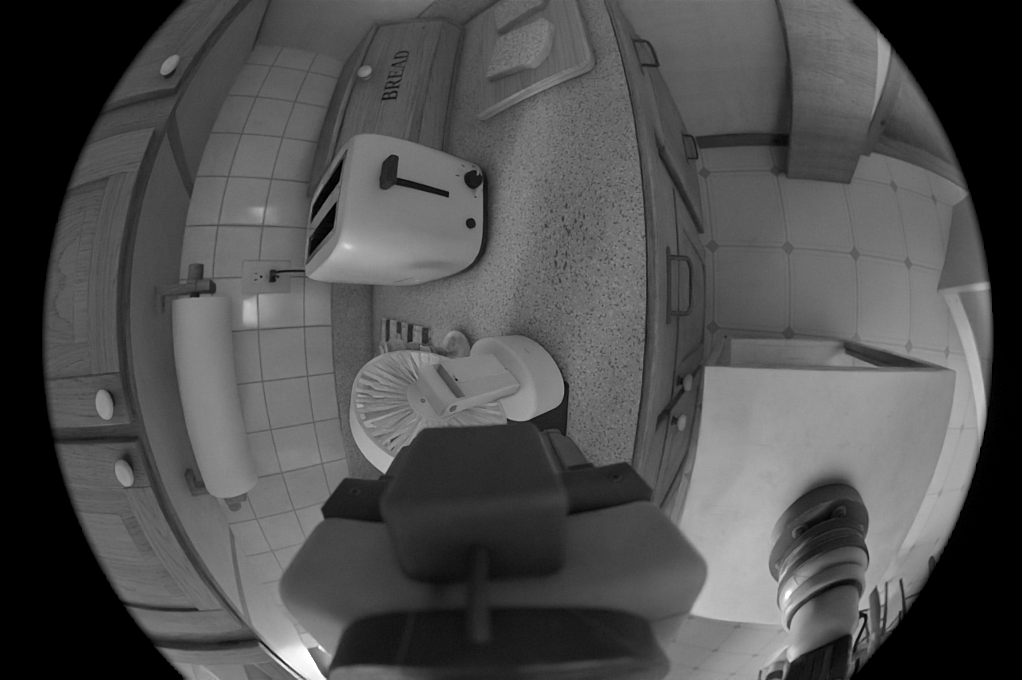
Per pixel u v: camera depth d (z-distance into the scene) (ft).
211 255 1.138
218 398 0.812
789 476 0.868
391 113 1.211
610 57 0.760
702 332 2.750
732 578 0.972
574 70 0.827
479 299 1.300
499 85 1.062
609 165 0.855
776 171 2.244
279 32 0.787
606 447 0.943
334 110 1.232
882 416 0.532
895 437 0.449
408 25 1.110
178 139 0.442
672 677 2.763
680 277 1.451
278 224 1.492
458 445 0.204
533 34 0.852
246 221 1.300
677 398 1.738
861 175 1.348
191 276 0.730
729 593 0.959
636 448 0.871
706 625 2.699
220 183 1.067
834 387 0.745
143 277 0.466
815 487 0.759
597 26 0.750
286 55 1.040
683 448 2.449
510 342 1.009
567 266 1.001
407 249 0.987
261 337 1.497
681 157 1.736
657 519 0.187
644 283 0.830
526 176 1.083
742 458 1.043
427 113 1.260
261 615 0.755
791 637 0.268
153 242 0.515
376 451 0.623
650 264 0.811
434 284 1.524
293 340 1.685
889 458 0.457
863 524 0.431
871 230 1.447
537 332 1.105
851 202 1.587
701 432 1.186
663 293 0.855
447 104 1.354
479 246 1.195
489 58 1.091
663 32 1.213
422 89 1.218
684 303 1.584
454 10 1.139
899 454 0.407
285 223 1.532
